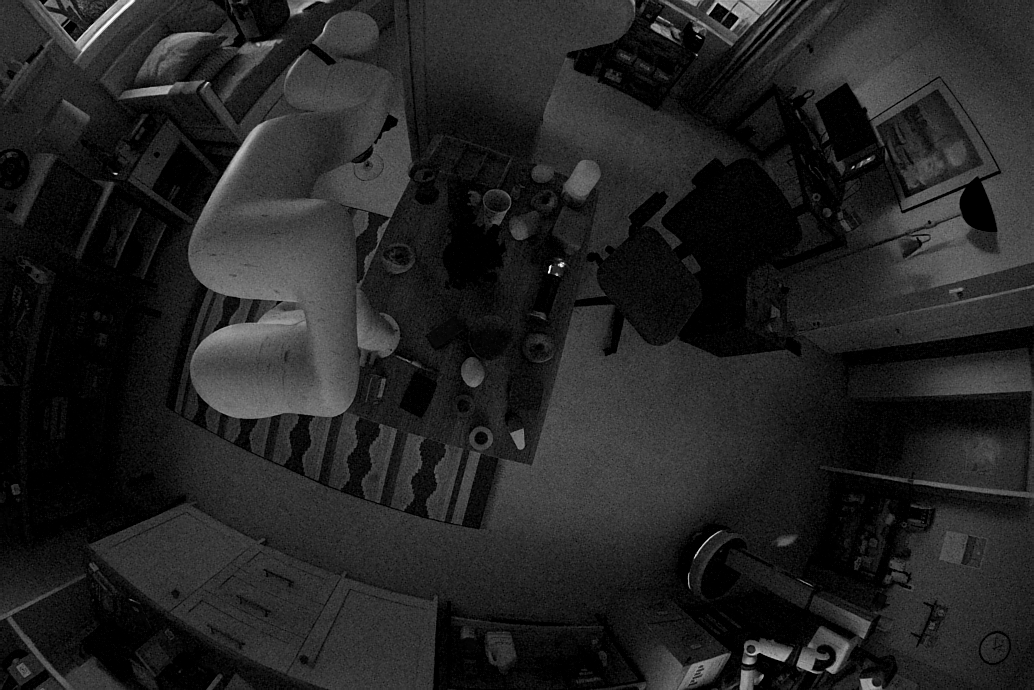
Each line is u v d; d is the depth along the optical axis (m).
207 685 0.363
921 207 0.847
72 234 0.519
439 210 0.841
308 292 0.181
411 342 0.784
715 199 0.990
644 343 1.768
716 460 1.797
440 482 1.444
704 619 1.478
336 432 1.368
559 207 0.920
